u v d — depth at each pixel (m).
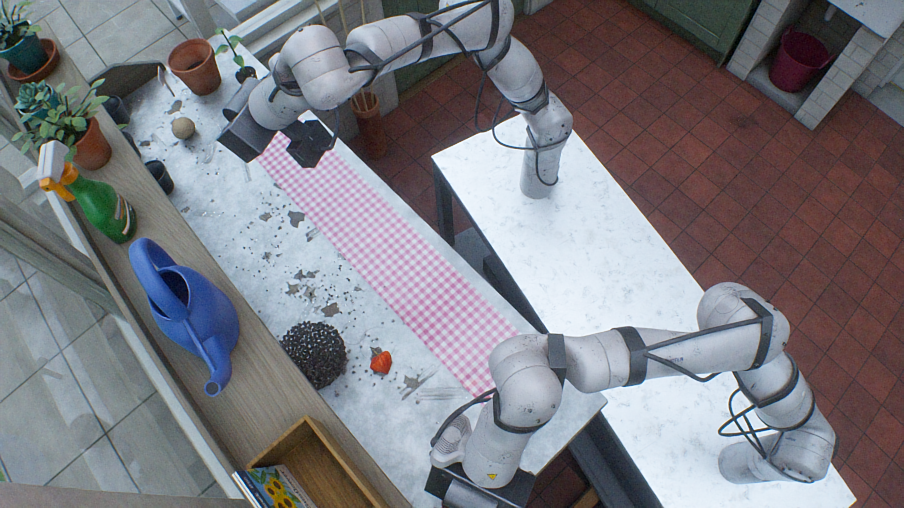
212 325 0.752
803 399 0.761
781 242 2.228
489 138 1.553
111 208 0.845
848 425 1.902
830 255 2.197
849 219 2.268
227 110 0.796
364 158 2.455
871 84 2.484
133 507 0.562
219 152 1.391
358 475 0.697
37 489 0.432
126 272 0.886
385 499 0.732
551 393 0.584
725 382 1.245
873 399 1.937
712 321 0.688
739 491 1.142
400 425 1.093
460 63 2.683
